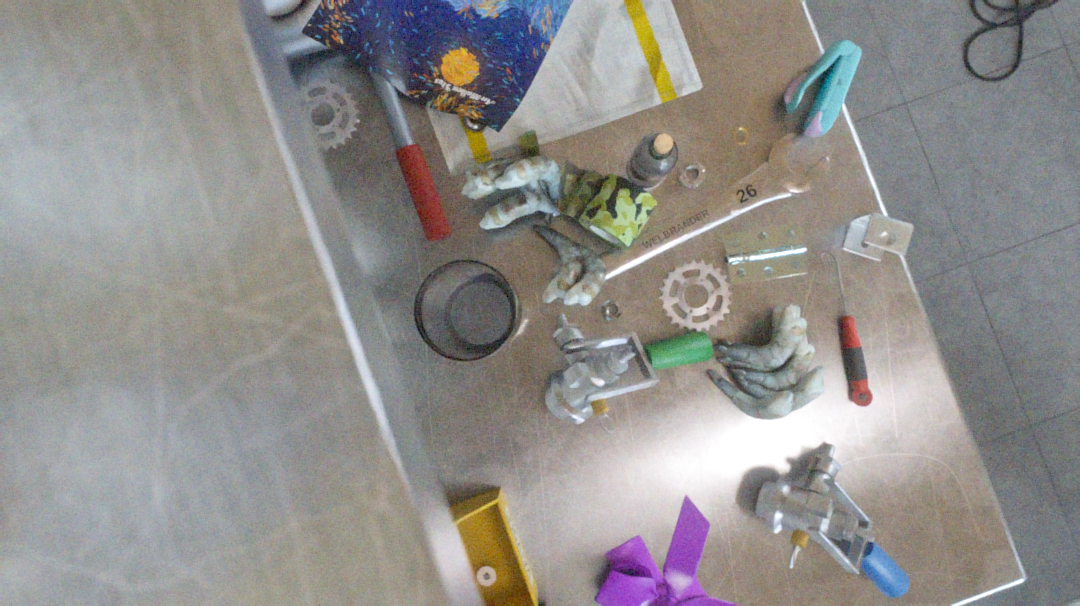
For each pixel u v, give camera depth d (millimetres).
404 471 123
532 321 662
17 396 122
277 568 121
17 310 122
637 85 668
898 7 1566
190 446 121
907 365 661
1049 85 1561
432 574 121
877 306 663
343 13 646
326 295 122
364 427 121
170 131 123
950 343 1541
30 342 122
